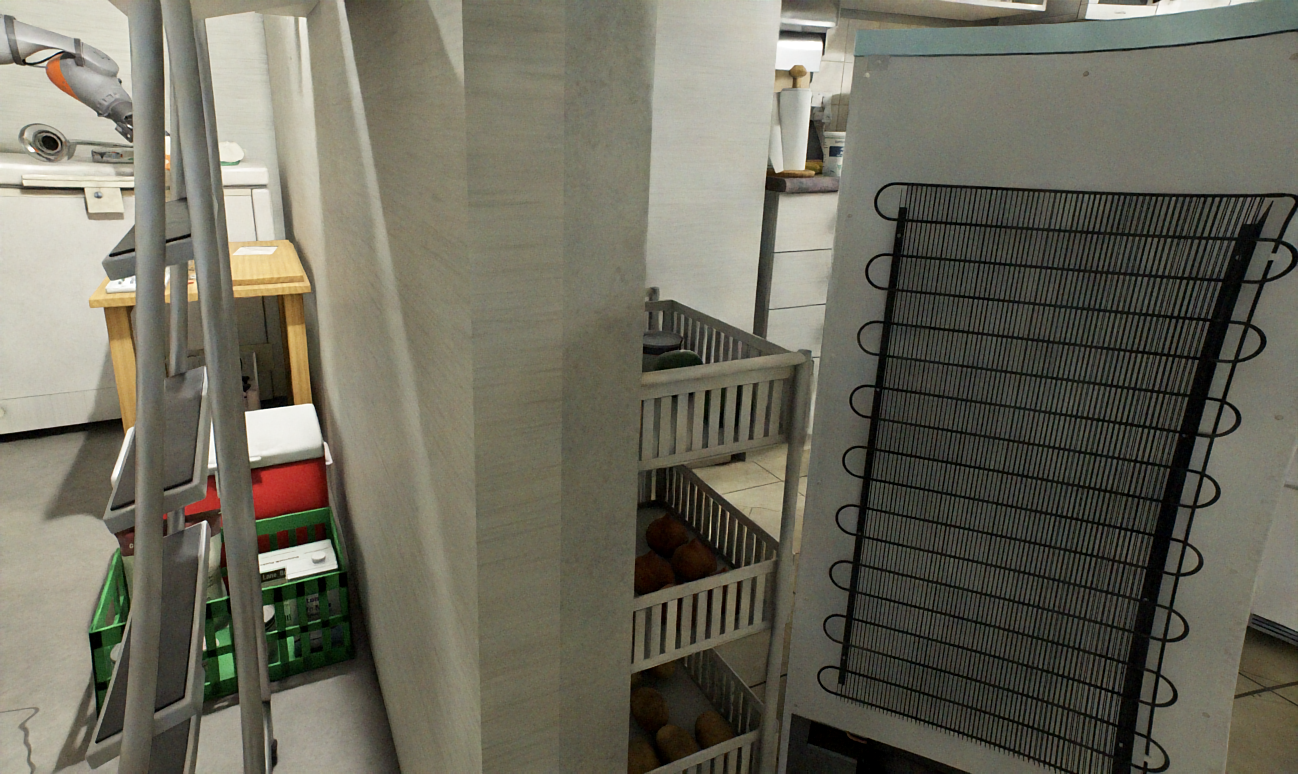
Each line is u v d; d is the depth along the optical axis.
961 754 1.075
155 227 0.621
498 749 0.681
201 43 0.955
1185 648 0.934
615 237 0.597
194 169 0.603
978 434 0.944
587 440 0.637
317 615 1.459
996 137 0.868
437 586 0.791
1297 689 1.578
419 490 0.835
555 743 0.710
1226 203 0.804
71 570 1.771
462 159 0.538
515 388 0.593
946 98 0.877
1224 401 0.842
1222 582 0.902
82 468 2.250
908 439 0.976
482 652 0.646
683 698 1.291
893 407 0.989
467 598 0.665
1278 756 1.421
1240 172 0.801
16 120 2.742
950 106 0.878
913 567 1.033
